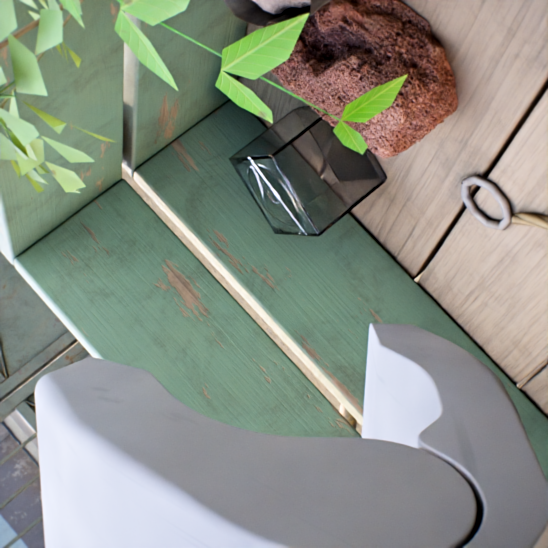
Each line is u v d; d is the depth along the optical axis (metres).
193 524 0.210
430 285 0.974
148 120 0.930
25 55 0.350
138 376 0.265
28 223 0.913
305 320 0.958
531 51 0.679
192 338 0.939
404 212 0.929
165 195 0.984
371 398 0.299
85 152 0.887
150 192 0.993
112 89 0.835
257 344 0.944
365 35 0.745
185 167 0.997
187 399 0.919
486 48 0.711
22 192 0.858
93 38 0.753
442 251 0.920
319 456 0.225
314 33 0.780
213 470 0.220
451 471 0.221
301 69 0.784
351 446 0.229
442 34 0.737
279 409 0.926
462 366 0.266
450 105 0.766
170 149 1.001
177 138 1.007
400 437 0.279
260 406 0.925
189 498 0.211
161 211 3.357
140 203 0.978
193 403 0.918
